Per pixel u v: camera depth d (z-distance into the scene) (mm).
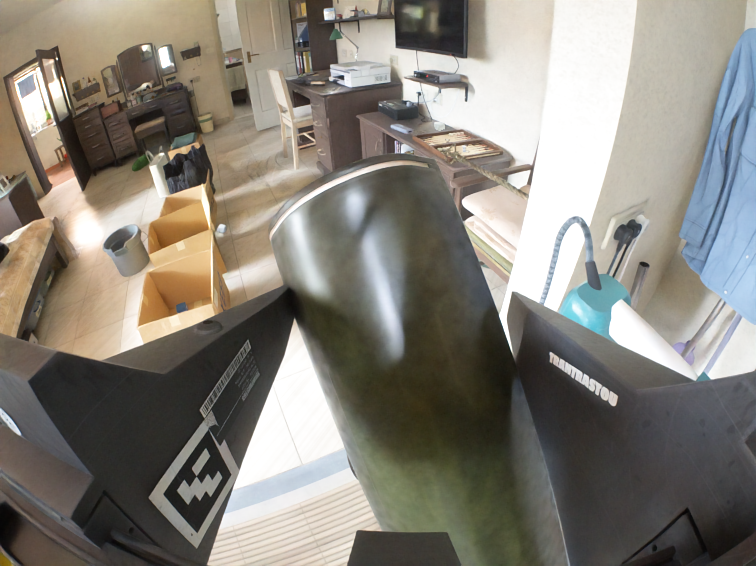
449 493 76
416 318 81
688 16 333
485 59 1627
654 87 402
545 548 76
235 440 70
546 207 618
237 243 2194
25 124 3045
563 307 283
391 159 85
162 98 3724
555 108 505
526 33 1307
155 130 3793
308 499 285
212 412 61
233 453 69
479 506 75
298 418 1281
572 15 383
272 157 3325
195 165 2484
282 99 2685
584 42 392
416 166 89
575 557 52
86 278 2020
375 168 84
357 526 266
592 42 380
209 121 4361
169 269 1603
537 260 692
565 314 278
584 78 426
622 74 364
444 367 80
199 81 4190
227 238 2248
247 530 258
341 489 294
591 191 507
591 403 58
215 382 63
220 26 5618
